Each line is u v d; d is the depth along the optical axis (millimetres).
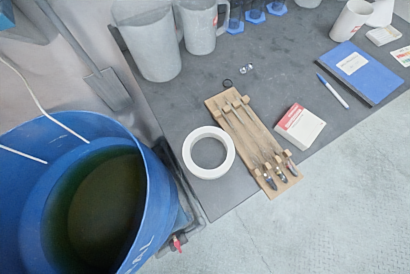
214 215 375
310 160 1310
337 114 479
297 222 1141
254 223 1137
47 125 597
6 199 604
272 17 642
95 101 725
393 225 1140
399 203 1194
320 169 1283
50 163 729
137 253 467
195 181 404
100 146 839
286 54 568
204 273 1029
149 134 1162
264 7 665
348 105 491
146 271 1030
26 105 591
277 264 1049
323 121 438
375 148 1353
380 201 1198
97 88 630
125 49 567
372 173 1275
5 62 460
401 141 1379
